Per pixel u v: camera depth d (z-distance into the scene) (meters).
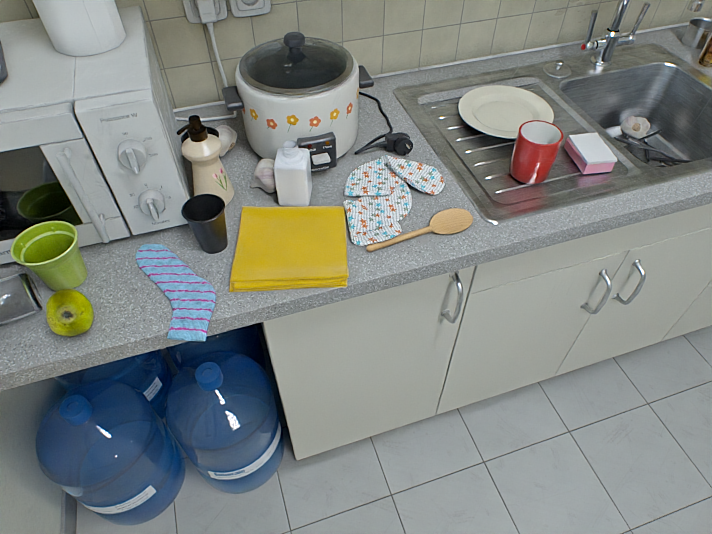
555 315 1.260
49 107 0.704
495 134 1.075
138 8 0.910
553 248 1.029
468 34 1.262
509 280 1.065
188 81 1.123
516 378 1.484
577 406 1.675
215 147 0.867
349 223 0.905
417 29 1.208
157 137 0.765
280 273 0.830
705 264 1.327
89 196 0.801
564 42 1.373
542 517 1.453
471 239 0.902
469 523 1.442
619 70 1.292
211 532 1.424
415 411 1.420
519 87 1.244
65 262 0.777
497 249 0.896
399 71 1.274
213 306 0.798
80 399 1.158
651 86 1.357
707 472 1.537
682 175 1.014
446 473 1.532
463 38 1.265
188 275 0.834
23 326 0.778
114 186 0.802
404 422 1.453
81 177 0.773
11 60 0.786
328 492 1.495
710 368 1.769
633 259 1.177
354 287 0.842
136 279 0.839
